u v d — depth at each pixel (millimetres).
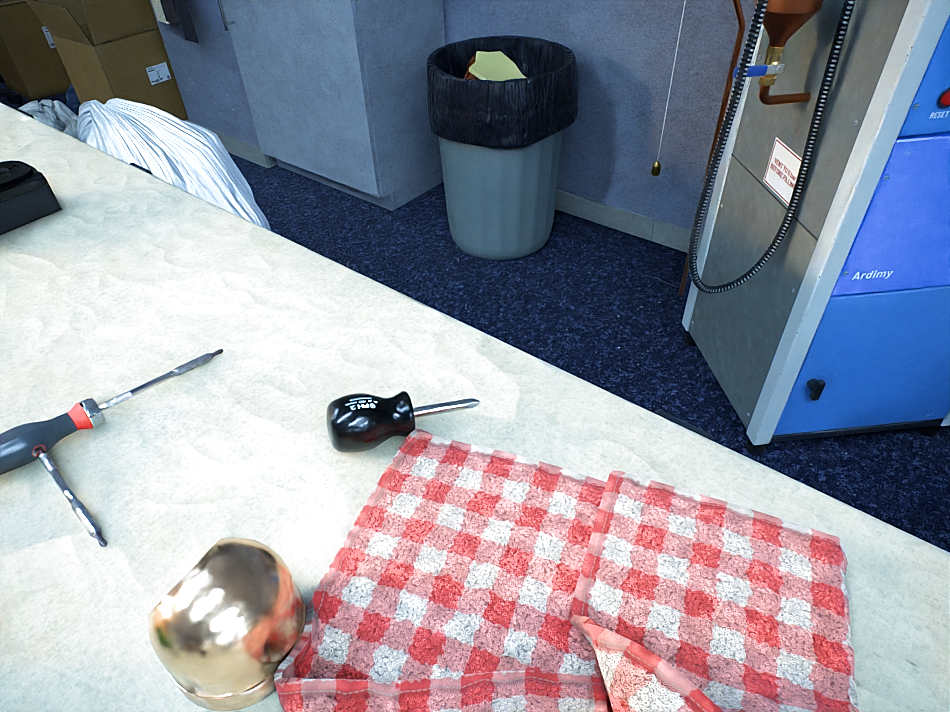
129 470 438
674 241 2133
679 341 1793
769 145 1270
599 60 1976
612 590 350
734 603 342
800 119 1164
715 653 323
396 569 368
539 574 362
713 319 1587
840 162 1067
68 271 629
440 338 532
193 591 296
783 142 1222
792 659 320
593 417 460
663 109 1931
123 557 387
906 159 1012
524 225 2050
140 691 329
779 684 310
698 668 317
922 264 1154
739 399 1493
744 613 338
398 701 310
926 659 328
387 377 499
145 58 2811
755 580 352
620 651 291
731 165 1427
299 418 469
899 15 917
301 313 565
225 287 599
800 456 1475
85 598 368
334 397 484
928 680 320
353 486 421
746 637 328
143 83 2841
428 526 389
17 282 618
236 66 2501
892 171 1024
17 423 475
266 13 2180
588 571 358
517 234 2058
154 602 365
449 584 360
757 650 323
